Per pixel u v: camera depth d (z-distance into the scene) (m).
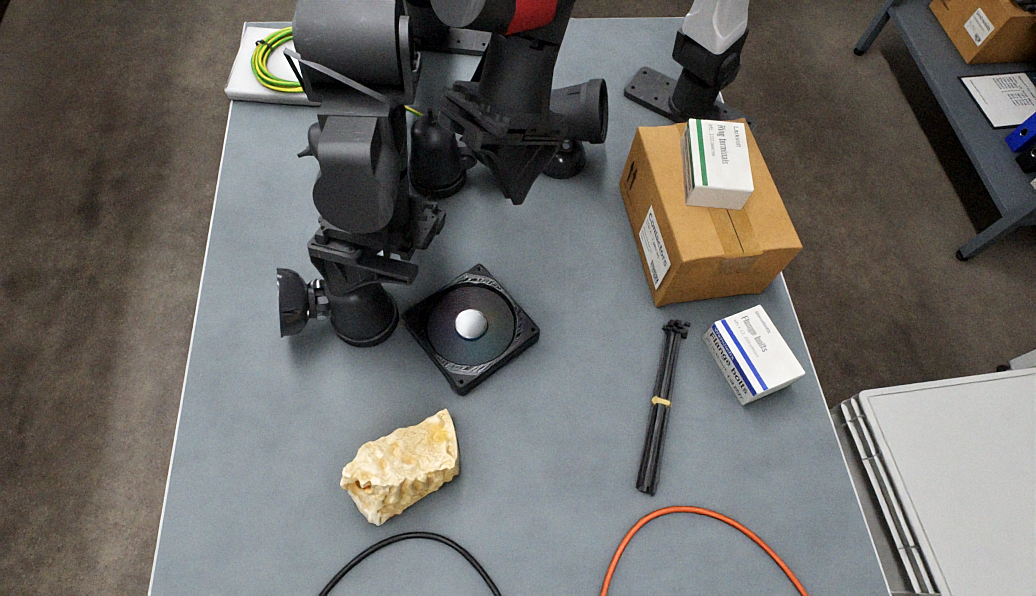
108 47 1.899
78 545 1.244
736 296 0.715
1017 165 1.643
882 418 1.038
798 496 0.610
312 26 0.371
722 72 0.724
